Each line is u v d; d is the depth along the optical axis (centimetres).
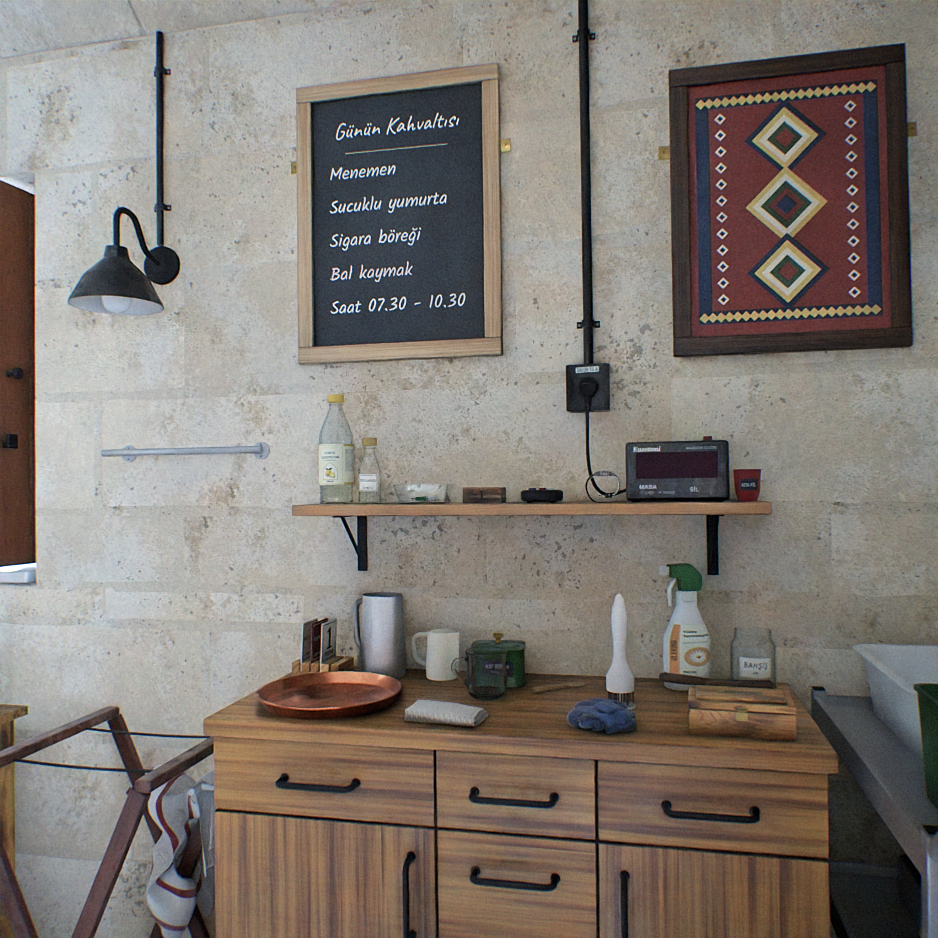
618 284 165.5
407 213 173.8
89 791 190.9
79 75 193.9
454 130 171.7
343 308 176.7
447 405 173.1
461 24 173.6
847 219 154.6
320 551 178.9
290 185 181.6
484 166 169.2
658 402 163.6
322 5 179.6
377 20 177.6
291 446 180.8
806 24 158.2
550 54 169.2
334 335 177.0
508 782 127.6
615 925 123.7
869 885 145.8
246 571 182.7
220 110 185.6
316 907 134.4
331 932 133.7
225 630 183.8
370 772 132.6
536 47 169.9
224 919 138.0
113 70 191.9
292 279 181.2
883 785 107.1
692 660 151.9
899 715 128.6
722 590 160.4
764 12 160.0
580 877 125.0
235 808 137.8
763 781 119.3
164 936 171.3
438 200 172.3
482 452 171.3
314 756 134.8
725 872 120.3
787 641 157.6
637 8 165.4
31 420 203.3
